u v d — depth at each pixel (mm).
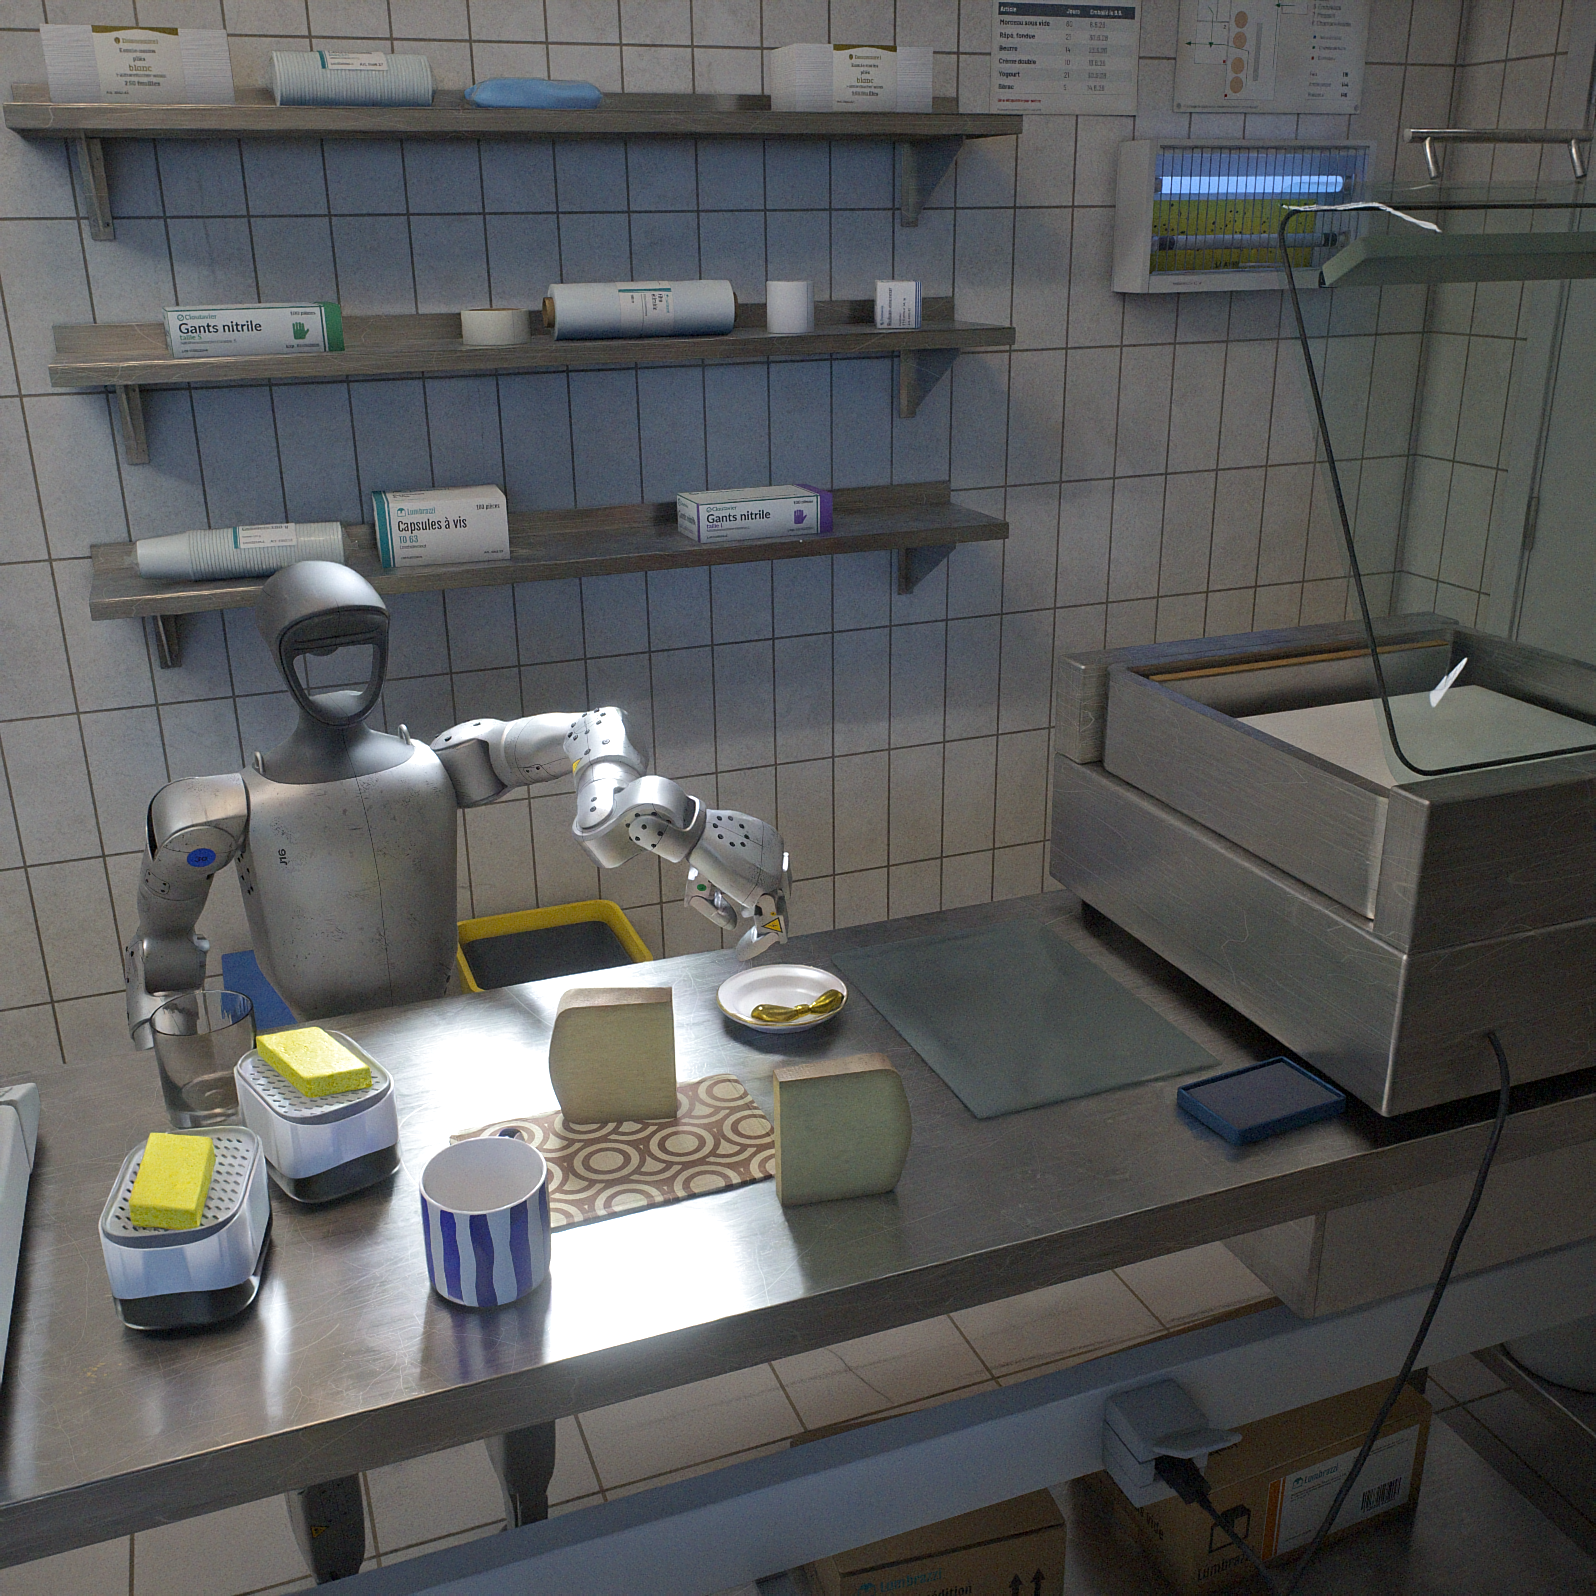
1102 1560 1772
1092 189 2879
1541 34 2894
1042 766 3250
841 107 2465
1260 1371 1532
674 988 1578
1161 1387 1474
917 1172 1267
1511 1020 1309
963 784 3194
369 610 1462
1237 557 3256
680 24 2533
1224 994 1485
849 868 3162
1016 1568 1651
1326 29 2940
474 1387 1045
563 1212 1216
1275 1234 1460
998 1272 1181
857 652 3012
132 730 2581
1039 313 2920
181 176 2351
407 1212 1225
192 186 2360
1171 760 1541
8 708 2503
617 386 2684
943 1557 1618
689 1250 1175
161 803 1485
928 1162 1280
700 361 2722
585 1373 1074
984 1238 1184
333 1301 1125
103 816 2609
